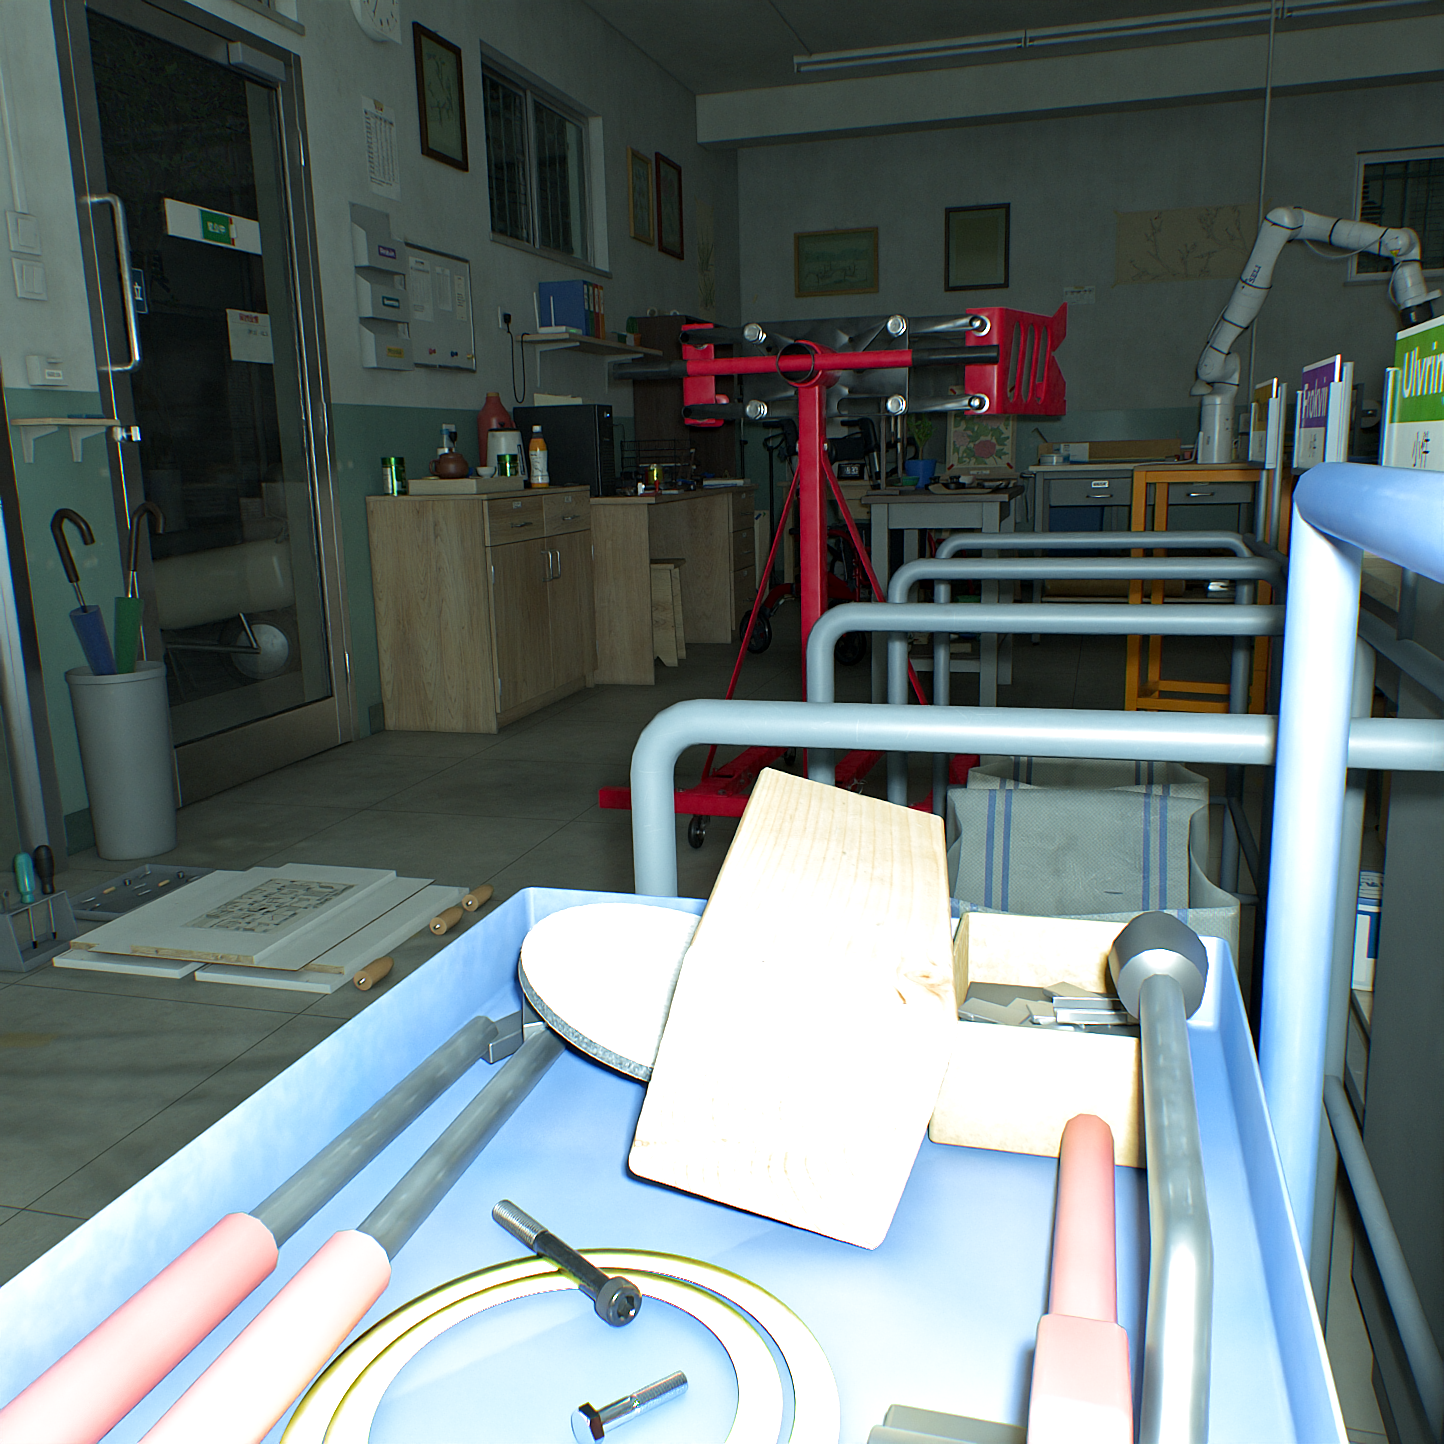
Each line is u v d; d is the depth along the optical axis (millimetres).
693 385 3137
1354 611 478
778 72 7237
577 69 5986
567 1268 415
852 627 1108
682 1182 433
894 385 2875
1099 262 8059
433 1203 442
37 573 3057
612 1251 431
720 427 7611
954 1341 388
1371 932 1705
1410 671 808
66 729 3158
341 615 4283
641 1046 510
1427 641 1086
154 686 3095
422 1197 437
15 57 2956
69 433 3137
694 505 6263
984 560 1502
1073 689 4948
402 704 4512
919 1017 407
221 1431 331
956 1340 388
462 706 4449
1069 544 1893
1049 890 1550
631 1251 431
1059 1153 480
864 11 6265
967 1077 484
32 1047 2132
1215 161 7772
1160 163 7854
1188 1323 290
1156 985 431
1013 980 593
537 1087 550
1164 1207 316
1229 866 1923
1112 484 5798
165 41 3430
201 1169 433
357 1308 387
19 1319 361
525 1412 364
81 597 2955
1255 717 620
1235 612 1021
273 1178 471
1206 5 6327
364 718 4428
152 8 3367
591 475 5166
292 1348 360
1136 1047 464
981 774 1599
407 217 4596
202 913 2591
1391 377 853
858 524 5975
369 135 4347
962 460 7734
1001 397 2932
